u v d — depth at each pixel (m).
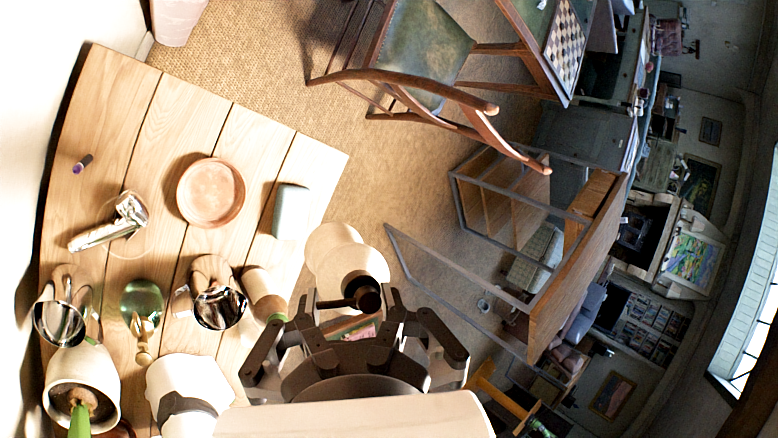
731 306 2.639
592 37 1.598
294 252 0.622
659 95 4.040
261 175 0.531
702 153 4.511
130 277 0.433
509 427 3.604
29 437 0.238
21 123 0.196
